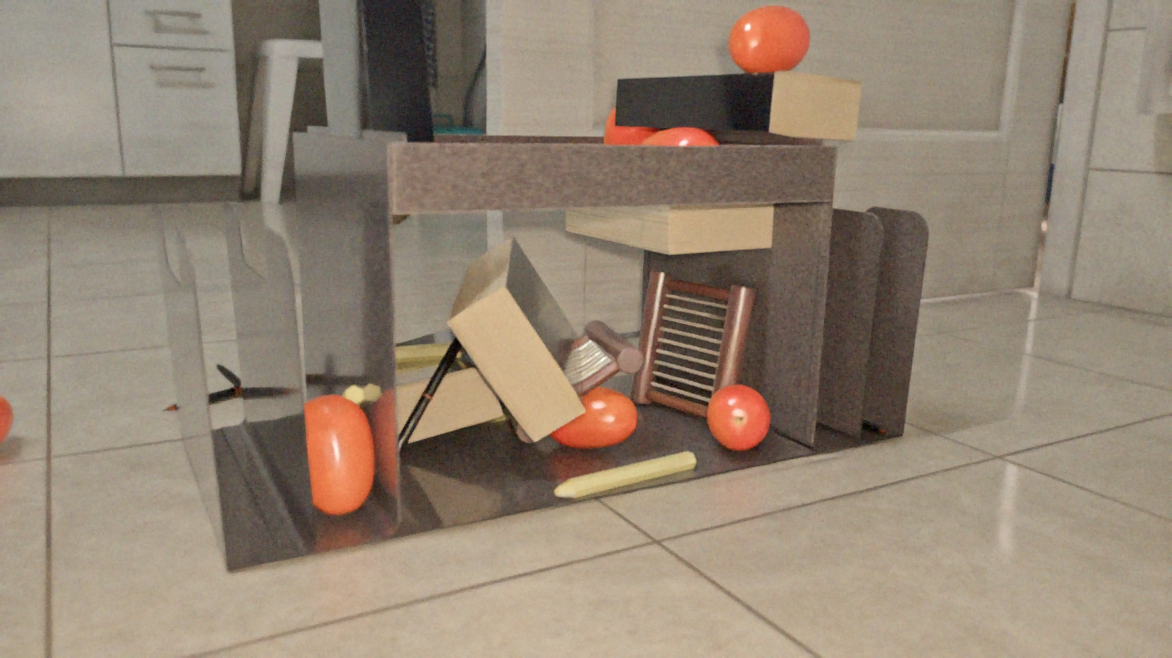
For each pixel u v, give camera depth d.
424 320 1.184
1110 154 1.360
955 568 0.550
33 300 1.254
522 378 0.636
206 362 0.964
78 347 1.013
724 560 0.554
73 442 0.726
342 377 0.662
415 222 2.264
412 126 0.597
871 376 0.804
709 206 0.713
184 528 0.581
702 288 0.796
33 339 1.044
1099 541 0.591
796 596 0.514
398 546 0.563
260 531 0.572
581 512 0.617
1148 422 0.834
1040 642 0.473
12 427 0.756
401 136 0.528
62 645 0.451
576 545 0.569
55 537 0.565
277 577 0.522
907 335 0.766
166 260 0.636
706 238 0.718
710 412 0.712
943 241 1.352
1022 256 1.452
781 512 0.624
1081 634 0.481
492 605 0.497
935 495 0.658
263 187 2.646
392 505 0.575
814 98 0.694
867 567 0.549
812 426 0.725
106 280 1.412
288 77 2.647
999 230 1.411
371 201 0.554
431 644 0.459
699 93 0.718
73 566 0.529
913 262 0.757
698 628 0.479
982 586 0.529
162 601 0.494
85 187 2.476
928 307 1.342
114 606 0.488
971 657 0.458
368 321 0.585
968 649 0.465
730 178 0.635
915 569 0.548
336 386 0.681
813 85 0.690
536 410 0.644
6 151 2.313
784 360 0.749
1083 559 0.565
